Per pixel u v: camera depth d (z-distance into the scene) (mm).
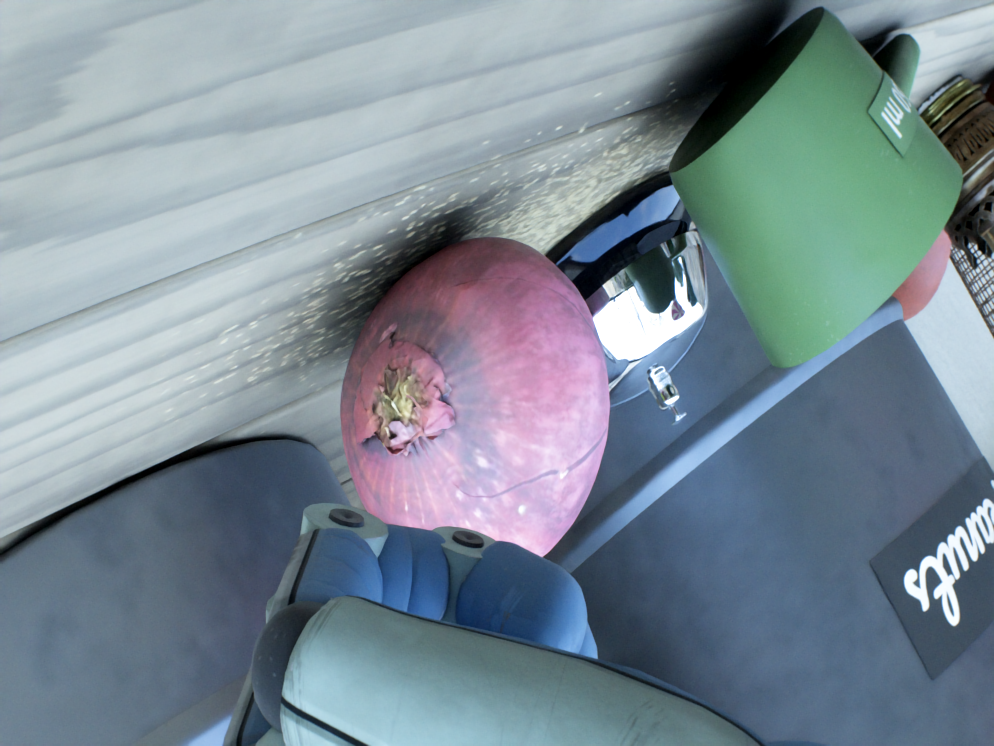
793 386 513
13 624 331
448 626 139
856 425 513
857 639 489
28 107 198
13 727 324
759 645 496
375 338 337
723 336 516
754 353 515
